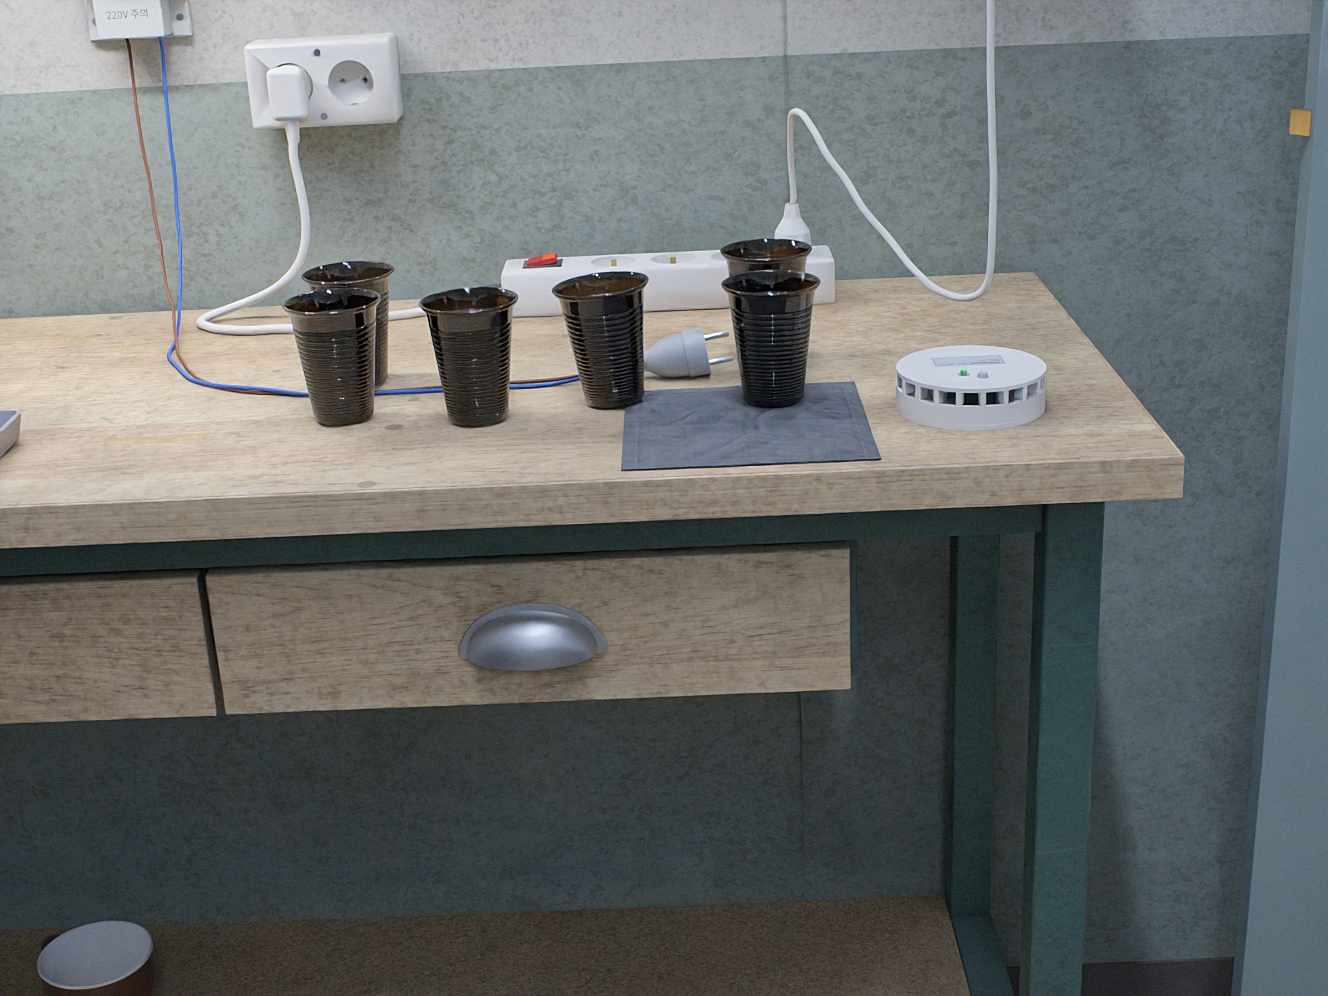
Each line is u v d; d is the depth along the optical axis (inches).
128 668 49.38
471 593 48.58
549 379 53.63
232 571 48.60
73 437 50.87
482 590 48.54
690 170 62.78
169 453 49.15
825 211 63.30
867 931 68.83
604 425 49.67
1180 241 63.68
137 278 64.14
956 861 68.61
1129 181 62.92
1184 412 65.97
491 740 70.81
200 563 48.43
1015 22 60.97
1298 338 57.73
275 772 71.33
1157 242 63.69
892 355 54.67
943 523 48.03
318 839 72.43
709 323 59.03
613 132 62.30
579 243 63.70
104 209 63.24
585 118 62.13
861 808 71.93
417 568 48.32
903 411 49.12
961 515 47.94
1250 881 65.11
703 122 62.18
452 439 49.14
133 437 50.61
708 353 55.77
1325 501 59.59
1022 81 61.68
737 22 60.97
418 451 48.33
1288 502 59.74
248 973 68.07
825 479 45.56
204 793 71.67
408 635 49.02
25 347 60.26
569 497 45.73
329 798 71.75
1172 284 64.24
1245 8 60.79
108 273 64.07
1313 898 65.03
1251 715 70.46
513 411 51.22
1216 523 67.54
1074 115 62.09
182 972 68.30
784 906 70.67
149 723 70.55
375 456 48.11
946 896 70.38
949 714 67.49
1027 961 53.14
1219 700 70.22
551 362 55.64
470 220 63.41
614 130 62.28
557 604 48.69
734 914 70.32
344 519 45.94
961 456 46.01
